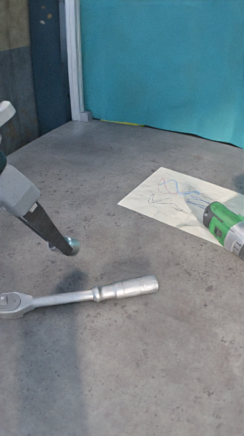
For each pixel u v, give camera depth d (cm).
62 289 41.4
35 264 45.5
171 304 39.0
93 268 45.0
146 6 71.2
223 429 22.9
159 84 87.8
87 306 39.0
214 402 26.2
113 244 49.5
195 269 44.4
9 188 26.7
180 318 37.0
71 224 54.1
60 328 35.8
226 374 29.2
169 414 25.6
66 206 58.9
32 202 27.8
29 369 30.3
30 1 201.9
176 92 86.4
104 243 49.7
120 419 25.3
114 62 88.7
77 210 57.7
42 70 251.2
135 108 98.4
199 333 34.7
